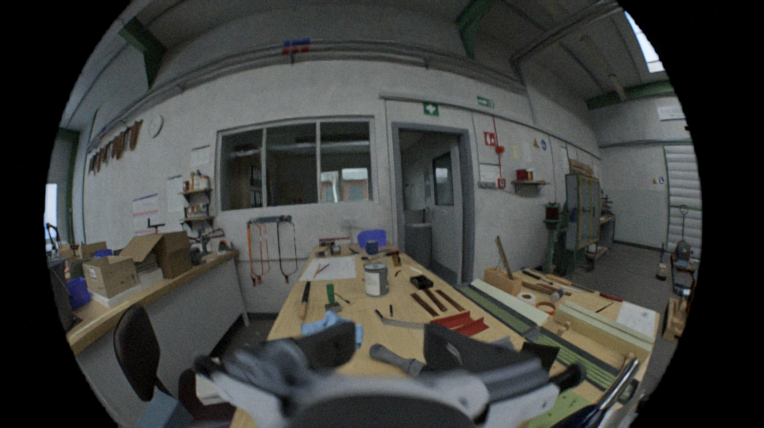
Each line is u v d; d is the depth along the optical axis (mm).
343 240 1932
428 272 978
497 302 641
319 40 1541
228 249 1614
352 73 1793
